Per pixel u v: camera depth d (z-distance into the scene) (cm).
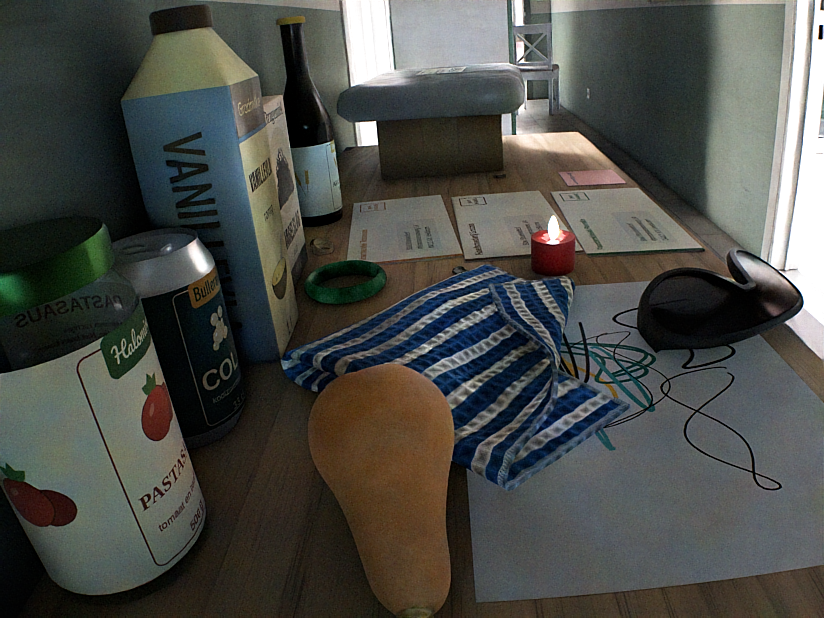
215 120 34.9
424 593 21.6
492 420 33.1
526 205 70.4
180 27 34.1
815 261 245.0
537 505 28.1
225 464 32.6
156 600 24.4
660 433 31.9
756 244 251.7
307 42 89.4
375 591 22.4
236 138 35.4
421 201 75.2
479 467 29.5
